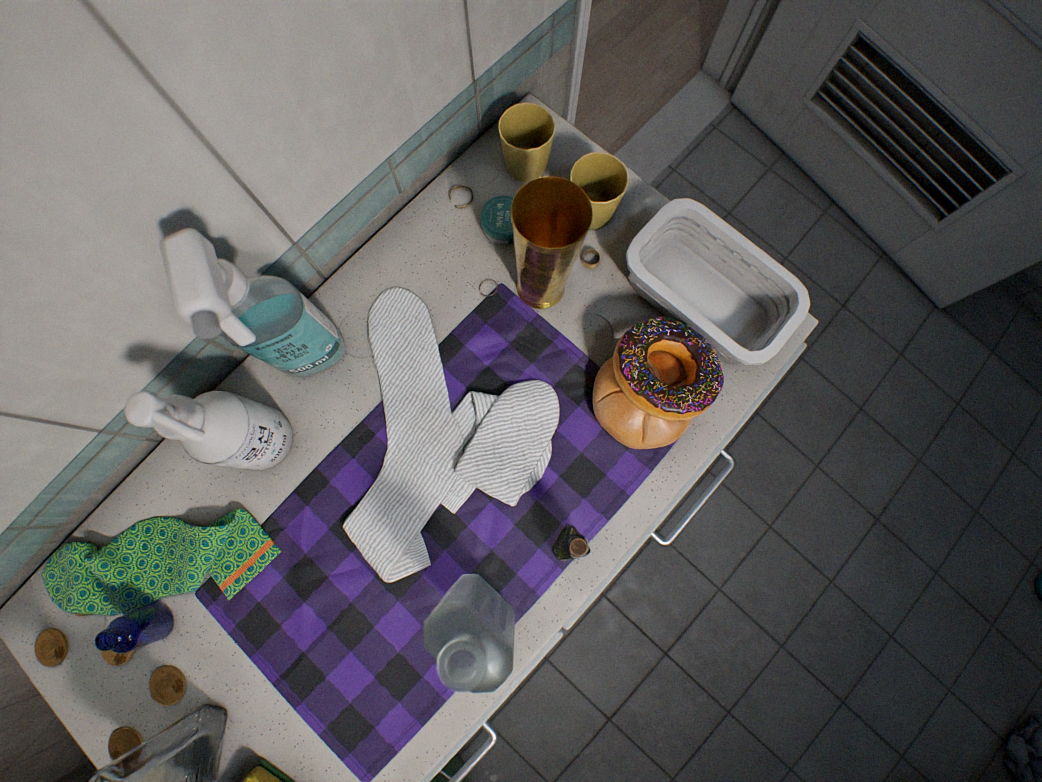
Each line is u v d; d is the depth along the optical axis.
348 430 0.534
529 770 1.143
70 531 0.521
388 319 0.554
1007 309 1.344
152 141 0.315
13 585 0.503
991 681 1.147
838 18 1.078
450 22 0.441
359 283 0.568
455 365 0.545
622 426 0.491
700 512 1.256
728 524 1.248
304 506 0.518
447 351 0.549
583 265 0.566
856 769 1.119
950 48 0.933
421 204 0.587
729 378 0.536
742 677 1.173
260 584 0.503
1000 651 1.161
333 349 0.519
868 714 1.144
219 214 0.399
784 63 1.263
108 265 0.352
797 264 1.385
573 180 0.538
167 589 0.500
